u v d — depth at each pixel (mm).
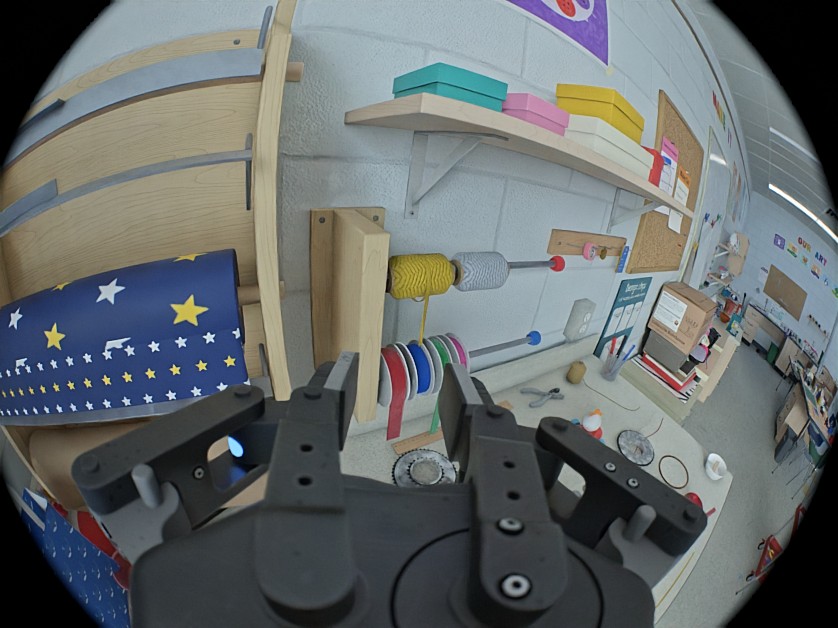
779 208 2412
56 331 149
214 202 336
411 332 623
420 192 457
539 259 694
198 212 331
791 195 1554
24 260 172
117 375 202
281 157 365
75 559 111
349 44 311
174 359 230
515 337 796
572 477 579
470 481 62
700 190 1101
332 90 343
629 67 515
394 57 347
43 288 217
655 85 589
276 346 291
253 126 311
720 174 1224
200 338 237
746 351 3239
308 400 79
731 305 2242
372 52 331
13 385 110
